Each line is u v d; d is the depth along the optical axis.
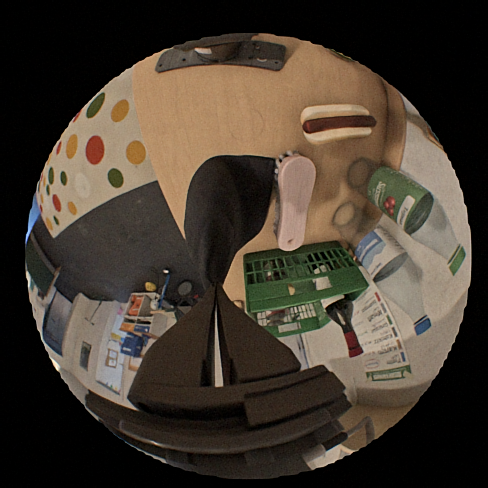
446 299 0.082
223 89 0.120
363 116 0.113
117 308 2.449
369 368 0.270
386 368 0.203
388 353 0.214
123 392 1.119
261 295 0.288
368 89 0.078
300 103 0.139
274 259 0.360
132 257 1.533
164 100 0.115
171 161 0.195
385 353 0.225
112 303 2.371
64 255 1.264
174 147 0.179
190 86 0.107
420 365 0.096
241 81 0.112
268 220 0.311
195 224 0.135
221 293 0.083
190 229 0.144
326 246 0.359
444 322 0.072
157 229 1.286
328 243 0.365
